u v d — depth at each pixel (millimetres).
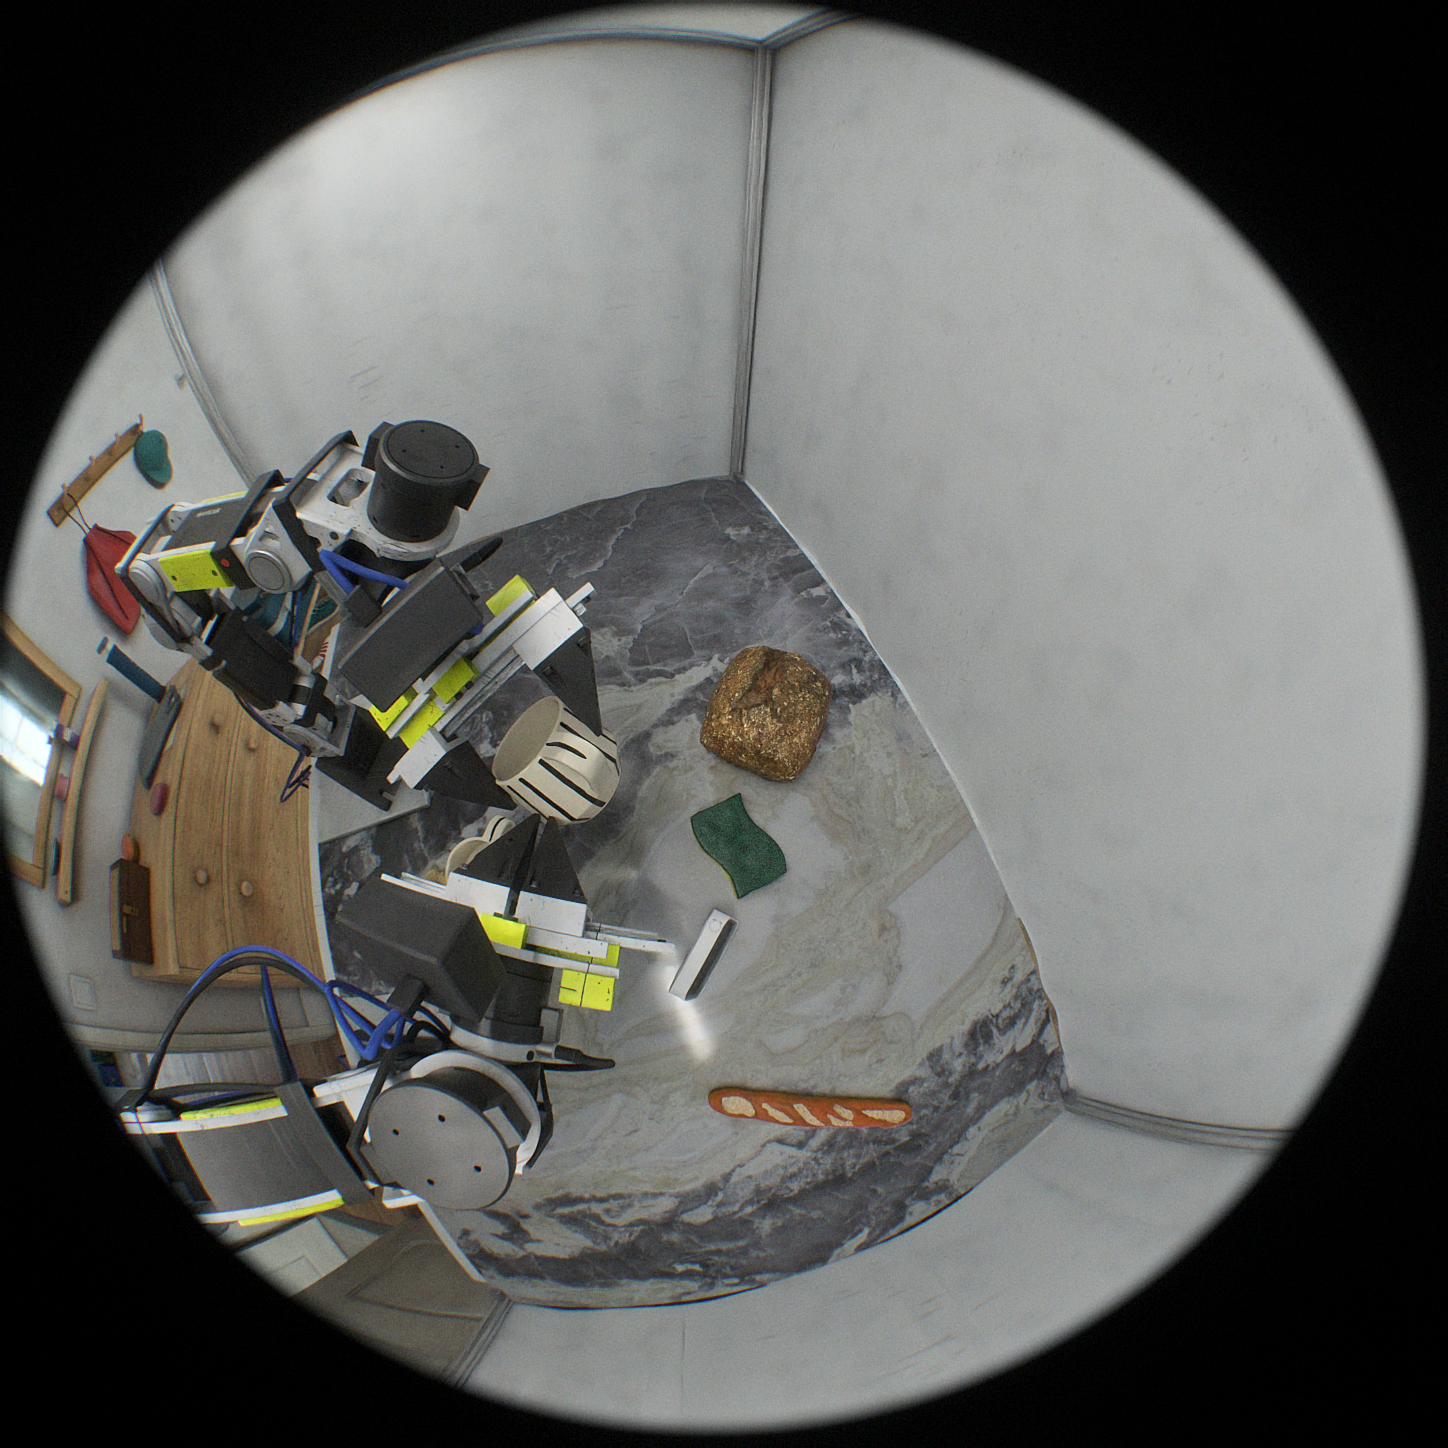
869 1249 176
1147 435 123
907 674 543
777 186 229
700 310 458
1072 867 312
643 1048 347
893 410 358
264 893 554
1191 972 138
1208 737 148
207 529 111
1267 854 84
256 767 668
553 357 458
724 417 671
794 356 457
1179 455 106
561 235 270
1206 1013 104
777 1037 356
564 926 206
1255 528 70
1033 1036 321
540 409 531
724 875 442
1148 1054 157
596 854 448
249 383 180
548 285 342
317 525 135
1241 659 110
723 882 438
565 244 286
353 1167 65
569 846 451
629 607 615
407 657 142
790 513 683
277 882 618
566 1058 164
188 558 99
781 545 692
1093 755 275
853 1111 288
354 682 129
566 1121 293
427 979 111
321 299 163
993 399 236
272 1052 605
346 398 329
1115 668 234
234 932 397
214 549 109
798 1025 362
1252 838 101
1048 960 353
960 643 420
